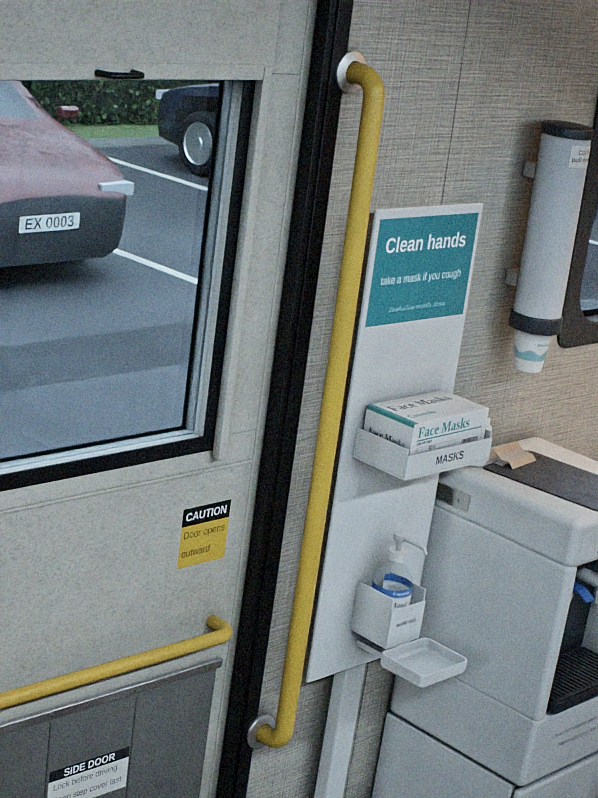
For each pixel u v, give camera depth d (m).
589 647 2.908
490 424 2.874
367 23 2.338
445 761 2.860
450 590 2.792
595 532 2.597
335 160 2.392
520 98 2.625
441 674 2.605
